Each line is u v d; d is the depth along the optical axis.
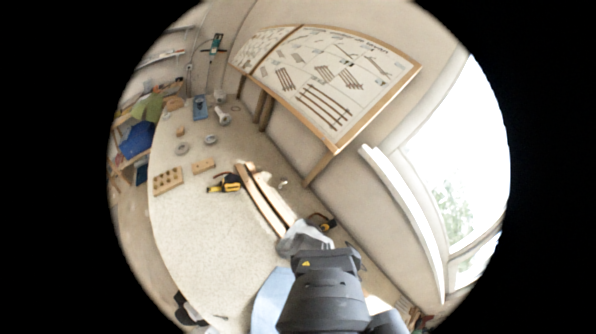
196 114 0.394
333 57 0.184
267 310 0.139
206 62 0.532
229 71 0.727
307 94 0.224
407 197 0.251
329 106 0.208
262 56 0.277
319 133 0.209
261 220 0.322
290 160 0.533
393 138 0.303
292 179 0.480
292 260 0.155
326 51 0.187
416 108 0.213
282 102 0.237
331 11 0.118
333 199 0.447
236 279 0.176
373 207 0.344
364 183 0.342
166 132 0.243
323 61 0.196
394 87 0.146
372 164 0.267
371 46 0.137
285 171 0.488
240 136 0.476
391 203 0.297
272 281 0.216
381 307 0.215
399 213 0.284
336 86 0.195
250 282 0.189
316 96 0.216
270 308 0.149
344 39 0.159
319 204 0.468
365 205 0.362
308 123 0.216
